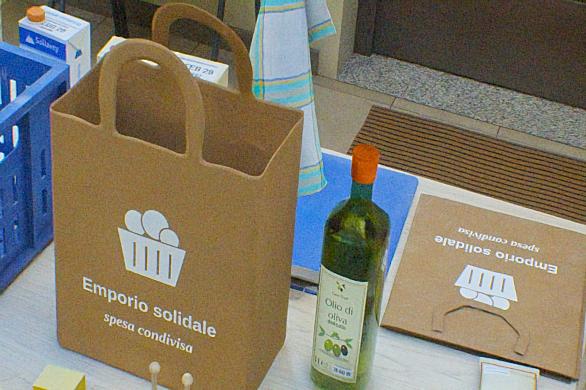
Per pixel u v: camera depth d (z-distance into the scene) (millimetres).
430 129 3553
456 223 1792
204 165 1317
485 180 3375
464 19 3737
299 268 1685
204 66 1793
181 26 3846
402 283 1670
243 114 1449
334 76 3744
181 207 1354
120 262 1424
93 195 1397
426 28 3793
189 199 1345
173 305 1421
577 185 3397
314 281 1659
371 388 1520
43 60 1615
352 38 3847
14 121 1515
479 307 1640
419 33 3809
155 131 1509
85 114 1456
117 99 1511
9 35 3772
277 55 1414
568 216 3274
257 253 1354
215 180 1320
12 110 1512
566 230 1804
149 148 1333
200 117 1290
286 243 1466
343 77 3763
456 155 3462
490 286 1683
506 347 1586
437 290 1665
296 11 1400
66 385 1435
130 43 1281
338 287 1424
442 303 1644
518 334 1607
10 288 1606
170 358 1461
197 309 1410
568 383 1560
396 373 1546
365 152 1375
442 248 1740
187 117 1296
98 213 1405
